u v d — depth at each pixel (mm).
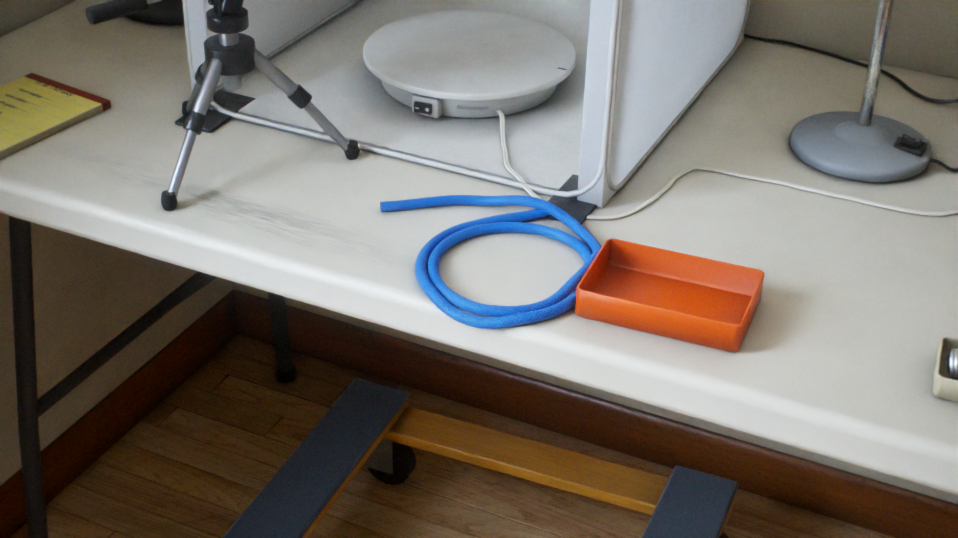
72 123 1566
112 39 1776
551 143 1551
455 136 1559
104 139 1540
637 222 1415
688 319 1222
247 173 1482
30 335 1745
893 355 1228
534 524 2124
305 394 2384
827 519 2150
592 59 1358
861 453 1153
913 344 1244
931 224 1427
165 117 1590
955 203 1466
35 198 1443
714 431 2188
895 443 1136
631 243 1322
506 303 1283
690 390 1198
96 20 1337
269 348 2496
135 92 1645
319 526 2108
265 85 1660
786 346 1236
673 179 1488
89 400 2188
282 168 1494
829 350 1232
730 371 1202
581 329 1250
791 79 1725
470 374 2335
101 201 1423
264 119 1577
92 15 1333
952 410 1163
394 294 1297
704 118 1625
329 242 1367
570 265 1342
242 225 1390
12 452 2046
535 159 1517
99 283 2137
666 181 1491
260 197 1439
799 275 1337
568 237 1367
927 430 1140
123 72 1691
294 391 2390
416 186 1468
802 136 1550
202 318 2419
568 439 2299
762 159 1540
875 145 1522
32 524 1859
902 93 1698
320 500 1934
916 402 1171
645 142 1515
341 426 2074
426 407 2362
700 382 1194
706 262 1302
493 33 1702
